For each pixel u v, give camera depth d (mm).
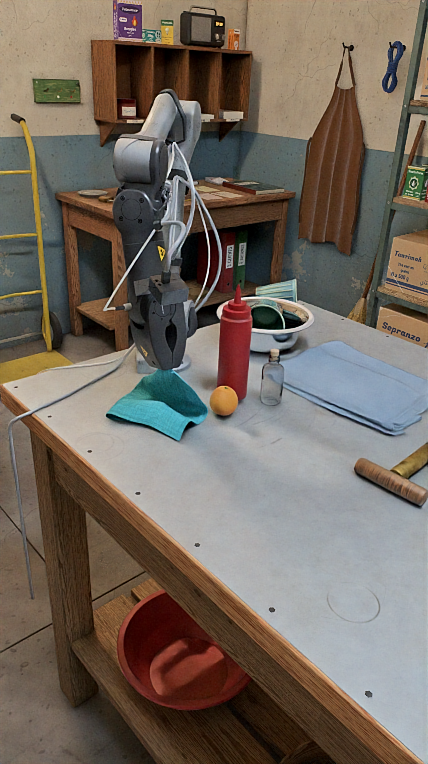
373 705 563
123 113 2988
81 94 2966
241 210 3222
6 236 2805
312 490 853
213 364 1206
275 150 3530
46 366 3026
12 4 2616
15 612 1672
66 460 944
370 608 667
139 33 2888
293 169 3468
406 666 603
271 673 733
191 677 1265
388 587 696
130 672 1161
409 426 1023
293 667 623
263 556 731
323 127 3217
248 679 1159
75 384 1105
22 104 2801
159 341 926
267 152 3581
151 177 880
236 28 3409
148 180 886
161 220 892
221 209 3126
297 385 1113
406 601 678
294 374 1158
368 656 611
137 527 814
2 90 2721
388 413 1042
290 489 852
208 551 735
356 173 3119
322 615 655
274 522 788
